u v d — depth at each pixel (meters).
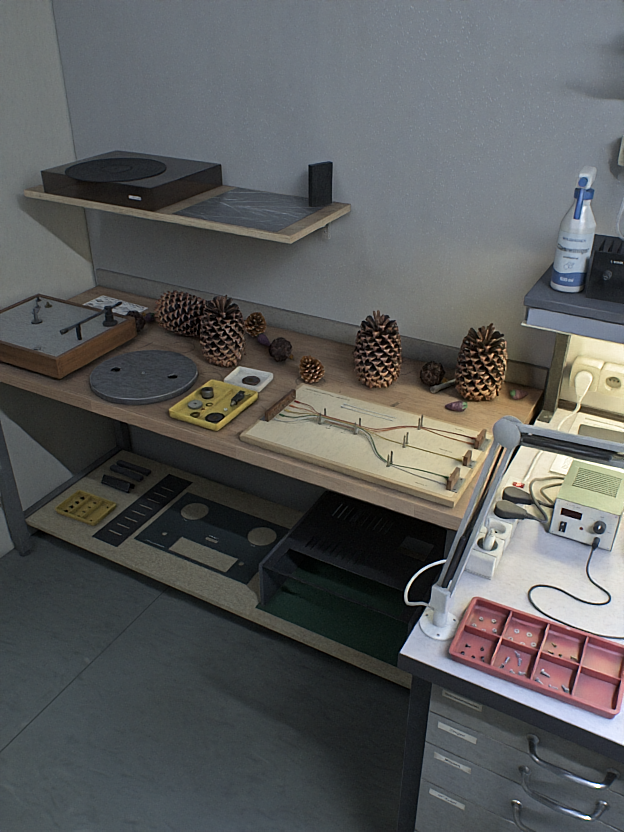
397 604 2.264
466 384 1.946
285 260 2.277
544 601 1.364
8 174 2.280
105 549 2.481
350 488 1.684
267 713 2.105
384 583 2.106
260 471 2.750
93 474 2.845
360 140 1.988
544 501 1.617
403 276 2.108
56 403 2.698
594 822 1.263
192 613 2.428
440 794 1.434
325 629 2.179
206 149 2.235
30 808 1.869
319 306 2.292
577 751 1.208
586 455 0.959
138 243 2.536
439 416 1.919
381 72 1.881
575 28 1.634
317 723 2.077
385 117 1.928
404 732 2.052
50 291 2.542
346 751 2.003
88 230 2.623
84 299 2.587
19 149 2.292
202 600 2.477
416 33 1.798
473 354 1.942
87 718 2.091
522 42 1.696
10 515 2.567
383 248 2.098
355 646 2.125
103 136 2.402
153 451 2.999
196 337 2.325
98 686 2.184
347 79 1.931
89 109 2.381
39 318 2.271
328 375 2.110
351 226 2.116
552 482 1.676
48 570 2.600
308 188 2.020
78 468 2.887
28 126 2.300
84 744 2.022
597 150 1.722
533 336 2.000
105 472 2.856
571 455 0.989
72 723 2.078
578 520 1.473
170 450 2.945
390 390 2.036
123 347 2.265
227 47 2.054
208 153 2.238
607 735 1.128
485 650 1.263
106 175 2.076
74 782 1.928
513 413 1.932
